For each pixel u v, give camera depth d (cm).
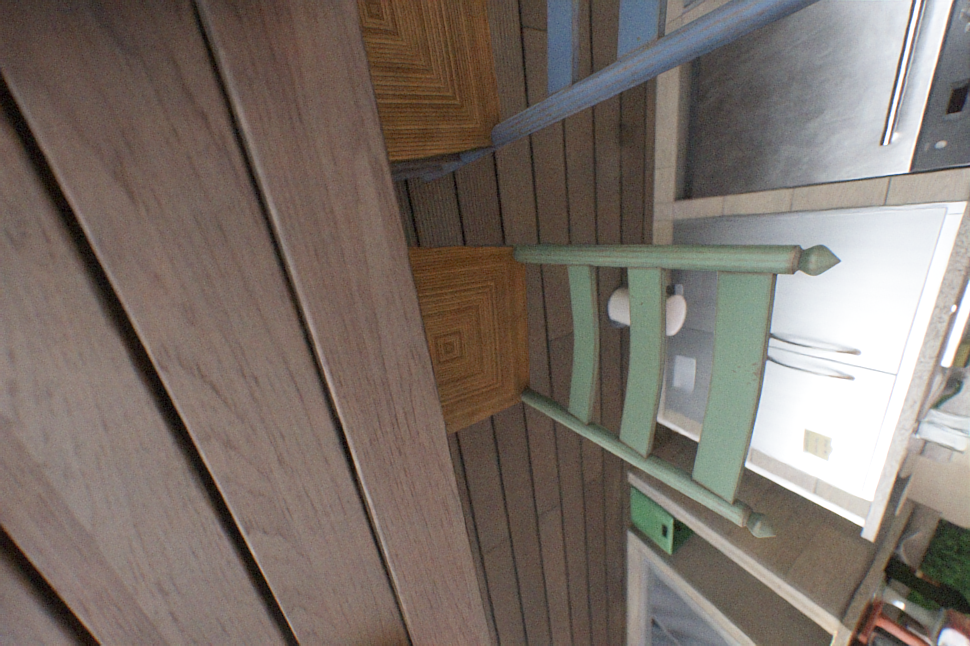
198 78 16.6
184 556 20.7
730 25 28.1
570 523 169.7
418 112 49.4
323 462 24.0
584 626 200.8
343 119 20.1
